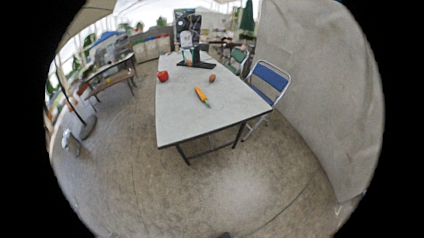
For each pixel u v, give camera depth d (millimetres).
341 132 554
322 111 808
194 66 854
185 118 457
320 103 813
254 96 593
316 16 372
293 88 1151
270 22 994
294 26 719
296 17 615
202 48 1658
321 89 756
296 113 1205
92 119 1104
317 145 910
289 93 1239
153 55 3146
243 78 2201
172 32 3325
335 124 638
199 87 631
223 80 703
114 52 2207
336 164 575
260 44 1405
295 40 826
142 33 2755
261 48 1422
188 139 392
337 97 576
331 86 619
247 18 1971
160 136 386
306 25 571
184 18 403
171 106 507
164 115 464
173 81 682
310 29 559
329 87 647
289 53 998
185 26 440
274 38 1094
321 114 828
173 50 3937
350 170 314
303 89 1007
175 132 405
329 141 727
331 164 654
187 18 428
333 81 576
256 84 1853
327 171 703
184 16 408
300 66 940
